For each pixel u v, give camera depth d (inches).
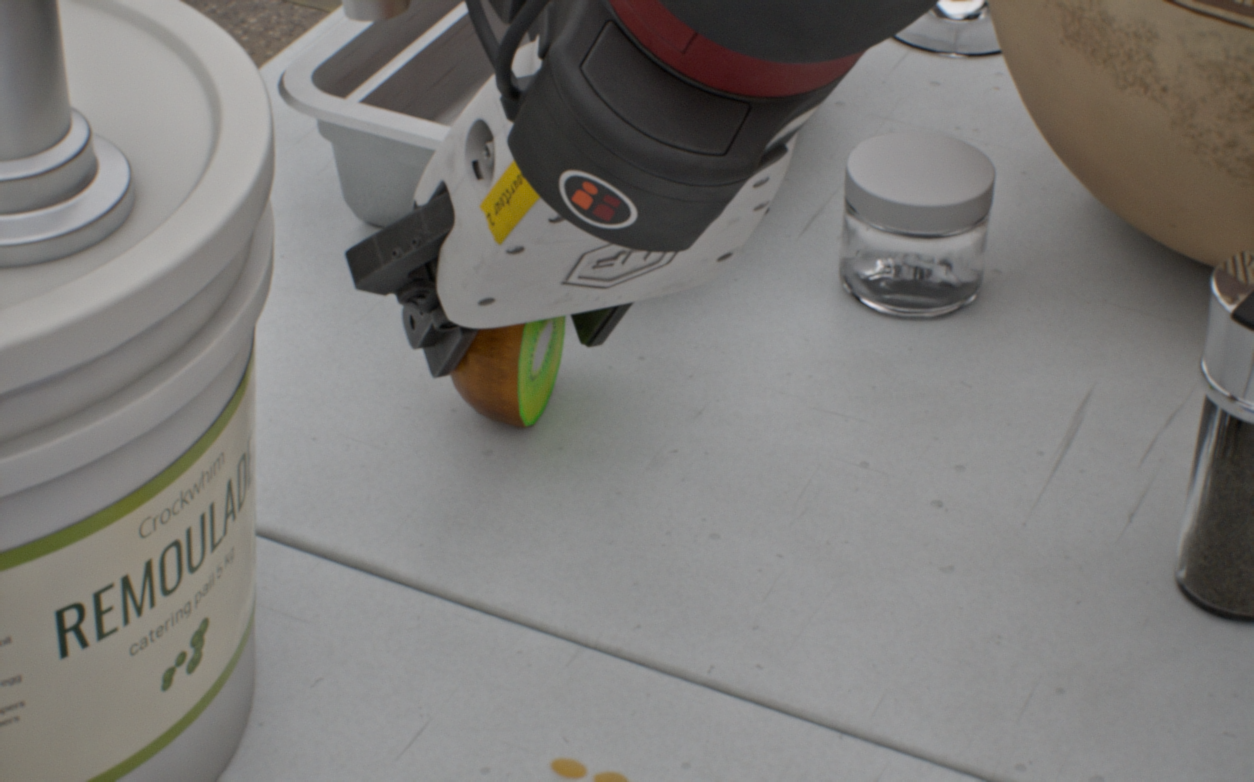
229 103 26.37
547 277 30.35
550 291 30.81
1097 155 35.89
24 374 23.00
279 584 31.98
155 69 27.30
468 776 29.23
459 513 33.25
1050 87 35.89
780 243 38.91
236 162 25.39
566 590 32.01
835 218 39.55
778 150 27.59
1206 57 33.18
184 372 24.69
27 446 23.58
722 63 25.29
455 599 32.01
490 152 29.02
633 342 36.61
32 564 24.60
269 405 35.14
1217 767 29.61
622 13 25.65
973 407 35.47
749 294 37.72
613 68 25.55
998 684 30.73
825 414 35.25
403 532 32.90
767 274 38.18
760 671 30.83
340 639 31.15
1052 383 35.99
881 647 31.24
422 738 29.74
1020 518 33.42
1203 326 37.28
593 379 35.83
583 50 25.57
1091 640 31.43
